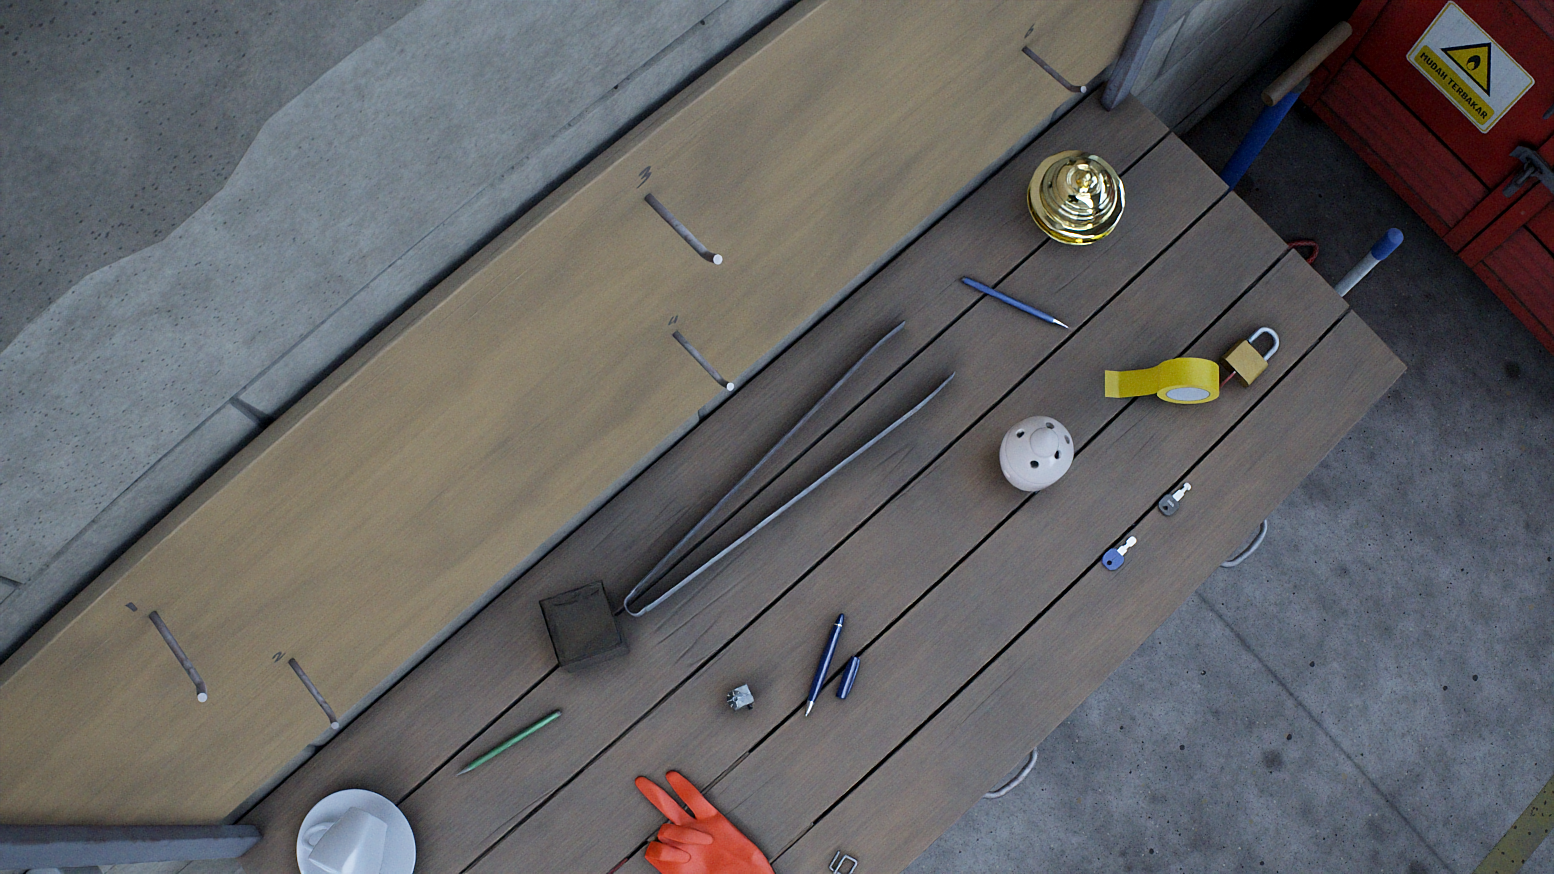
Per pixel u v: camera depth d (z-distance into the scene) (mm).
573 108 858
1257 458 1659
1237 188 2614
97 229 604
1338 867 2282
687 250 1140
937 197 1579
